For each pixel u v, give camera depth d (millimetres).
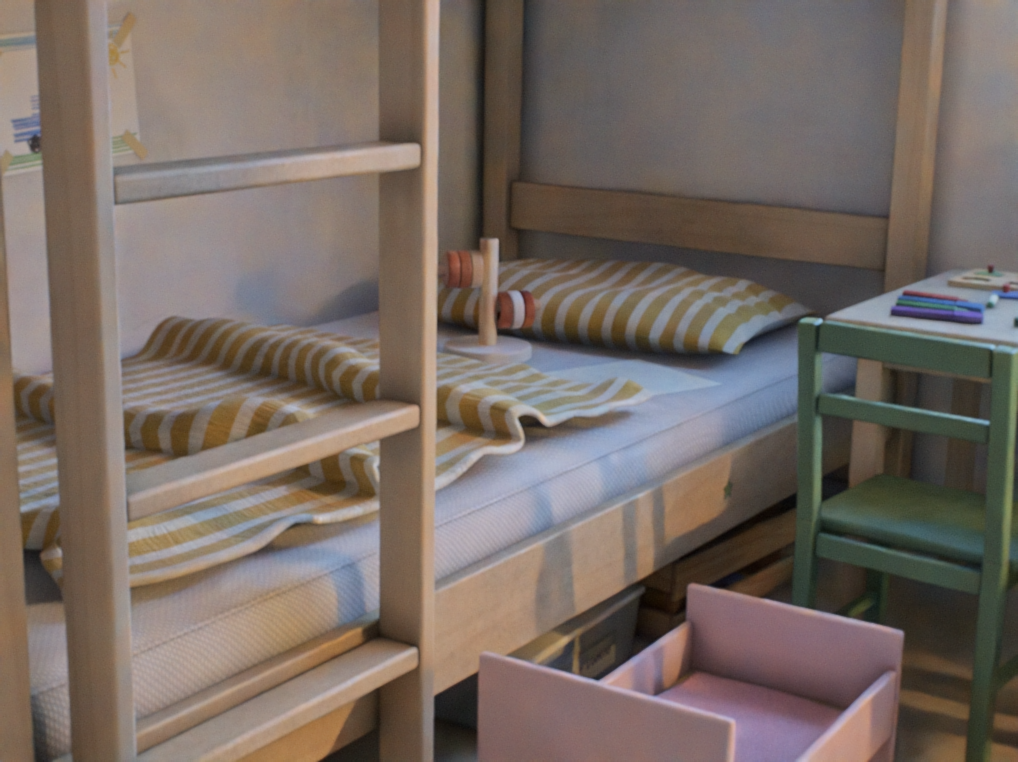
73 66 1258
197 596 1642
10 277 2502
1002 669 2138
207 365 2461
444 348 2722
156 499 1384
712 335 2695
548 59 3423
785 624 2109
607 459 2209
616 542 2200
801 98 3115
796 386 2692
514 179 3457
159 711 1540
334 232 3122
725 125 3217
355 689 1659
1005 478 1990
